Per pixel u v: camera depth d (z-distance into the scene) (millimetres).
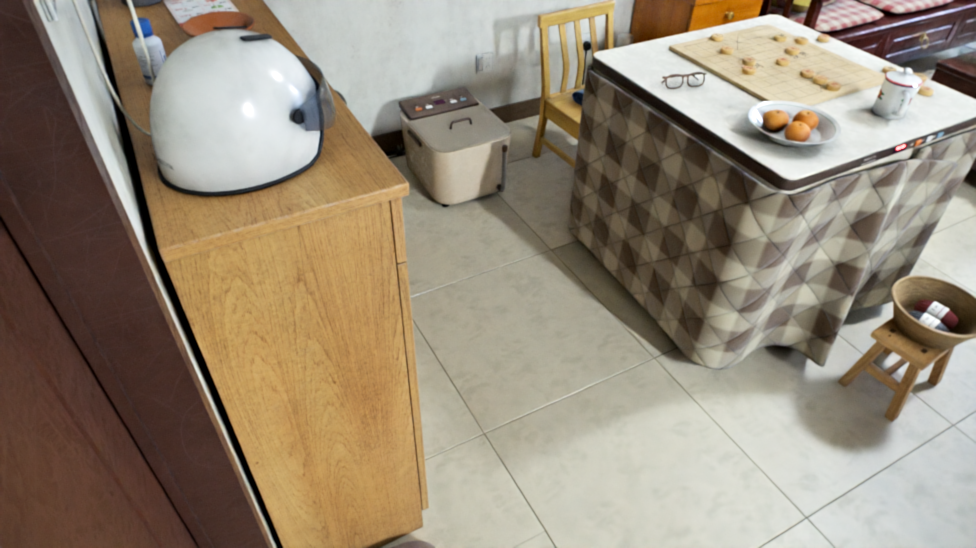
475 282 2272
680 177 1775
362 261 993
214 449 810
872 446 1798
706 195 1706
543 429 1818
